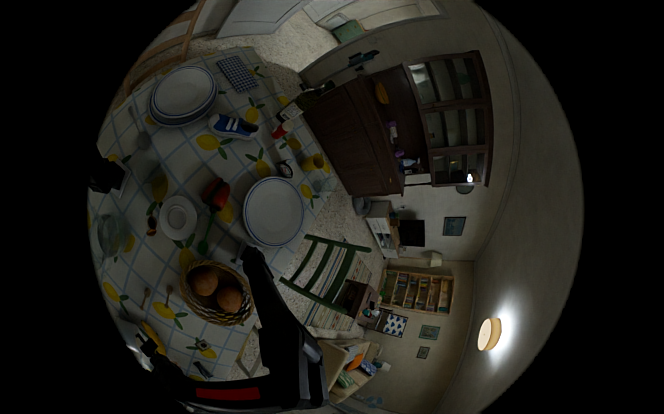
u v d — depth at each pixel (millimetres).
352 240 2424
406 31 622
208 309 268
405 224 2596
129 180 104
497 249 1539
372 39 839
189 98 210
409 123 1469
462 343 1523
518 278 718
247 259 321
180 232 205
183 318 195
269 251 490
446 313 2133
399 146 1766
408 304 2867
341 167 1932
